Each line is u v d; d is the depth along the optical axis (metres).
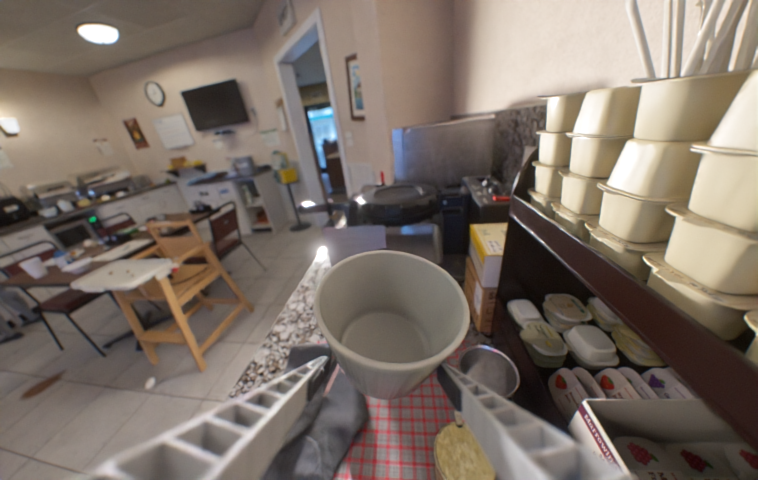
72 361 1.648
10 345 1.889
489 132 0.656
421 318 0.157
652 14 0.279
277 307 1.938
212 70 2.986
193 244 1.541
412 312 0.163
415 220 0.521
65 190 2.676
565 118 0.205
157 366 1.528
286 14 1.960
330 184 5.557
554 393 0.250
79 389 1.421
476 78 1.022
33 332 2.023
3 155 2.433
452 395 0.089
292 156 3.262
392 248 0.694
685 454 0.172
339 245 0.536
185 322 1.358
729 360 0.086
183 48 2.899
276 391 0.081
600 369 0.269
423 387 0.342
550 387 0.257
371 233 0.505
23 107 2.591
